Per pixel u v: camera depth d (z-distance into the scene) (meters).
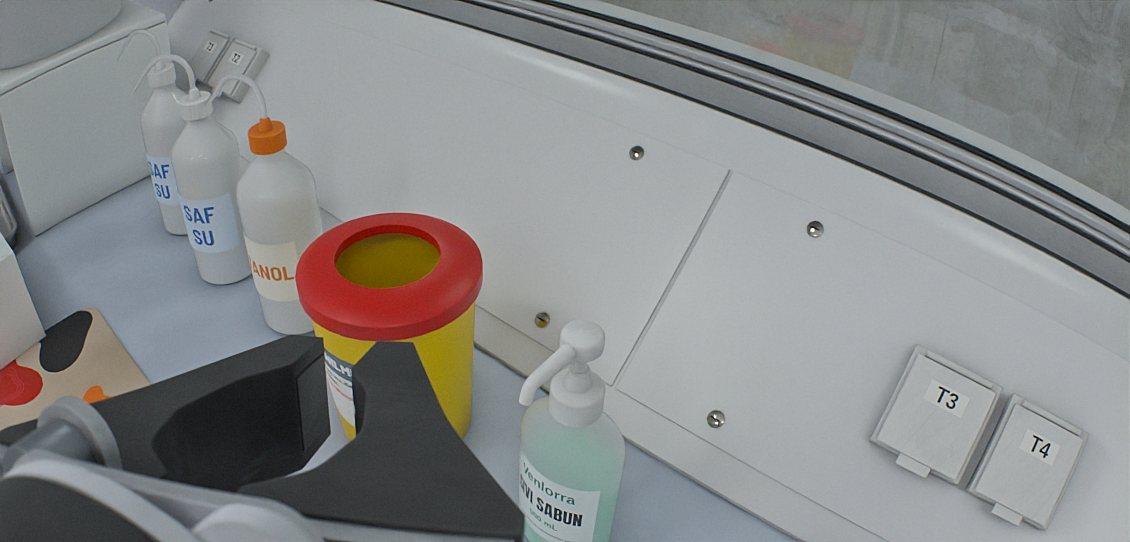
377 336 0.458
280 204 0.588
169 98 0.713
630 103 0.688
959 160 0.602
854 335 0.539
